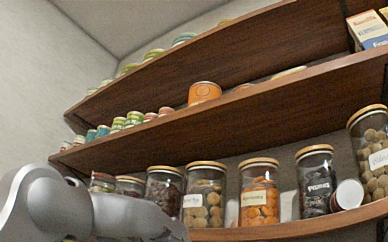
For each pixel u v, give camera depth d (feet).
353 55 1.228
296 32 2.167
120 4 4.491
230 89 3.074
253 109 1.751
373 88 1.356
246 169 1.720
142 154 2.669
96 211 0.500
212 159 2.623
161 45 4.962
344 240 1.370
